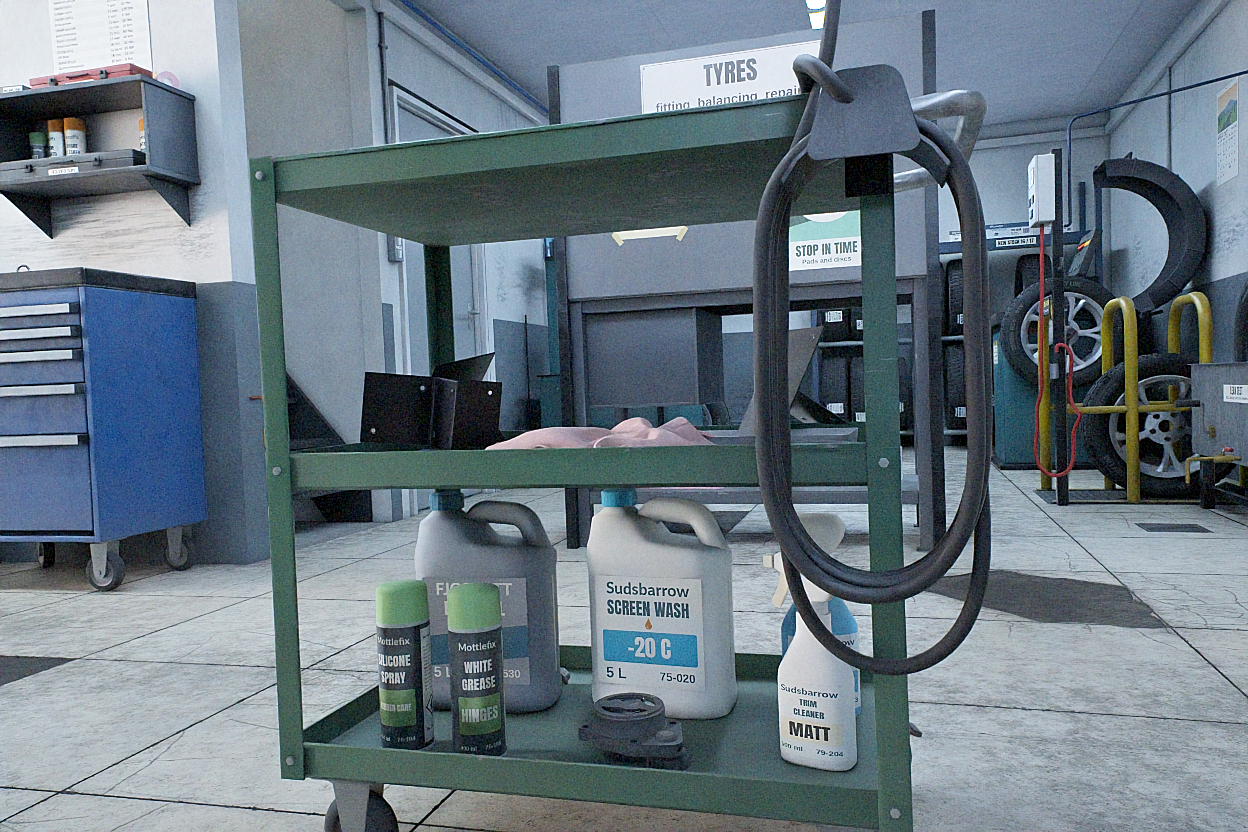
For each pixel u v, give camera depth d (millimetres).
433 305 1501
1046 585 2536
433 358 1496
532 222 1306
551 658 1304
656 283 3231
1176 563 2746
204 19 3249
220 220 3272
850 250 3045
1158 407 3904
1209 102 4886
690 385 3284
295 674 1102
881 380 901
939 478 2992
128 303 2987
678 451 965
